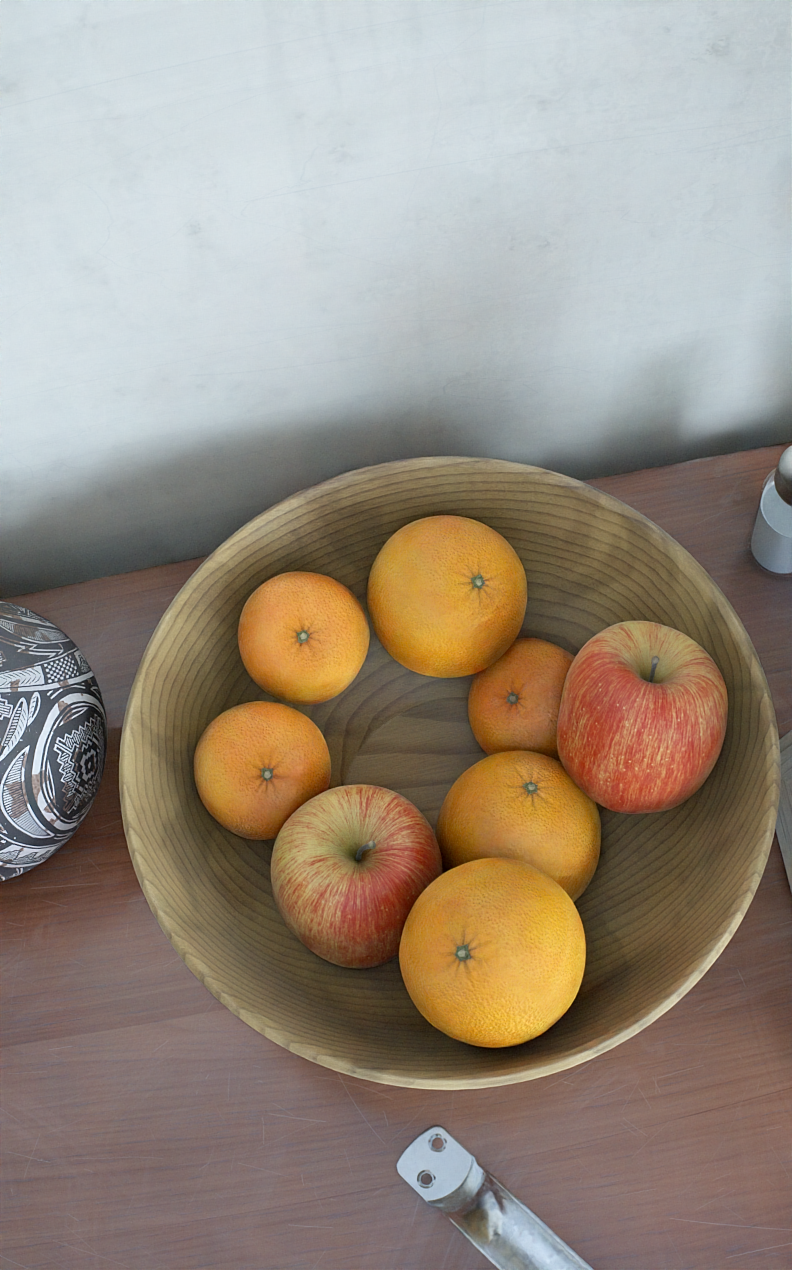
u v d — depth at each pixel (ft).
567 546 1.997
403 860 1.682
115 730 2.118
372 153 1.618
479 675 1.957
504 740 1.902
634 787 1.712
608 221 1.826
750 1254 1.704
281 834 1.726
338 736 2.037
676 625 1.916
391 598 1.853
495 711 1.917
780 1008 1.870
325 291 1.838
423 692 2.081
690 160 1.742
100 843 2.027
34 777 1.749
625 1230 1.730
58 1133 1.814
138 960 1.937
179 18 1.364
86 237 1.635
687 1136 1.789
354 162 1.626
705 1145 1.781
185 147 1.539
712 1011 1.874
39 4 1.300
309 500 1.949
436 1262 1.719
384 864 1.684
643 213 1.824
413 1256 1.724
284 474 2.230
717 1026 1.863
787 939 1.919
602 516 1.938
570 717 1.748
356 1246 1.732
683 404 2.295
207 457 2.136
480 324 1.980
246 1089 1.843
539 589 2.048
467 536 1.857
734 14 1.514
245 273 1.768
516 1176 1.773
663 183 1.774
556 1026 1.661
